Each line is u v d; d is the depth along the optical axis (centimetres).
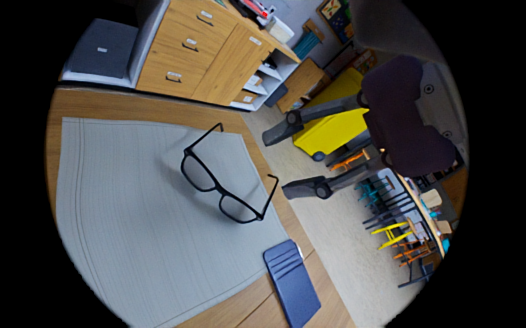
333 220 231.3
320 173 287.5
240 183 32.3
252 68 171.6
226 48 139.6
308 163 279.4
